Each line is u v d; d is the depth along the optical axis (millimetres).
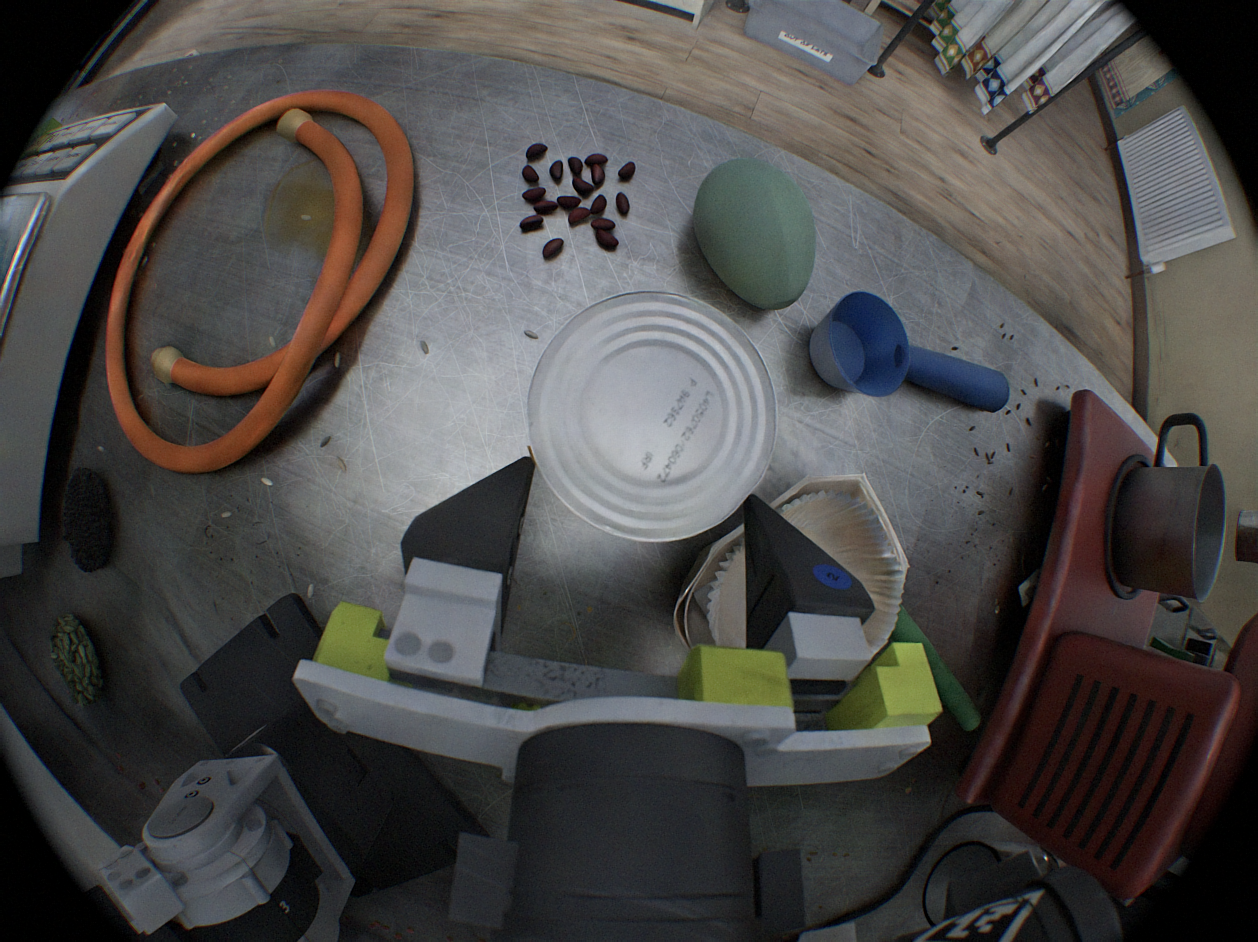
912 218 1223
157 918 58
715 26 1175
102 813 160
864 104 1217
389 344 246
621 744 93
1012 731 247
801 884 83
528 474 165
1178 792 96
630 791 85
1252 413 671
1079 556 252
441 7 1093
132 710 222
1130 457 255
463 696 249
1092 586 254
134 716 222
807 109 1197
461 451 250
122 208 205
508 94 252
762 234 209
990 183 1264
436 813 236
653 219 260
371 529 245
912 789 275
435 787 238
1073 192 1324
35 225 118
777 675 109
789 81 1194
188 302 232
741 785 97
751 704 103
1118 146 1244
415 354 248
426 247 248
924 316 275
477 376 251
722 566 240
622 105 258
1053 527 268
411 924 242
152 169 223
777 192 205
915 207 1225
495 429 252
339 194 221
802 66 1199
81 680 199
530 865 78
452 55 248
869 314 250
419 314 248
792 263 217
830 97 1206
